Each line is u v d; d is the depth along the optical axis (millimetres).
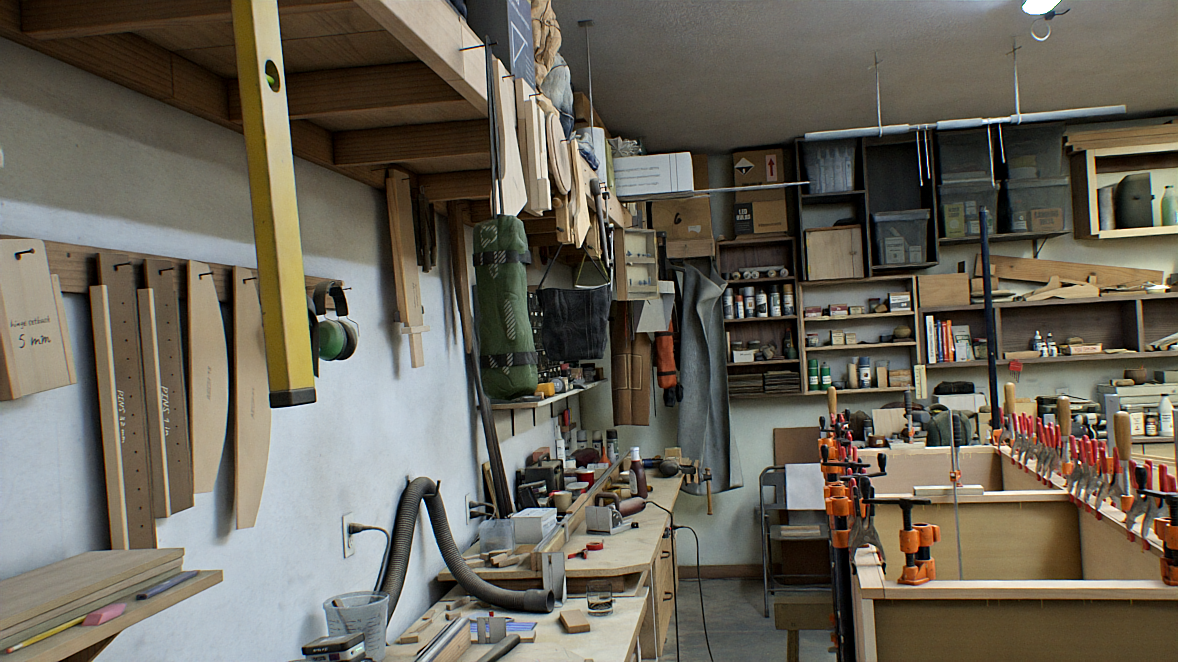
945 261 6407
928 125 4279
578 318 3368
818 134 4335
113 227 1757
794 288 6363
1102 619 1681
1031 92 5318
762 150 6325
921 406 6328
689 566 6615
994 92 5263
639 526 3941
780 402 6548
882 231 6452
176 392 1840
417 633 2882
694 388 6196
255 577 2184
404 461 3181
